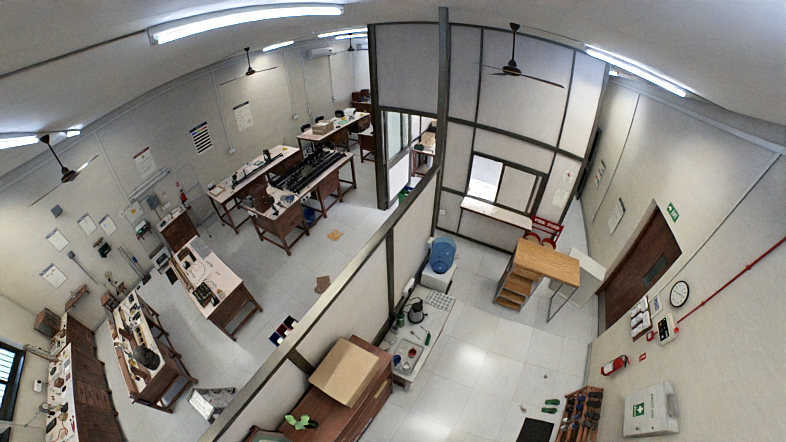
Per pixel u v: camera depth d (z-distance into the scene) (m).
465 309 3.438
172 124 3.629
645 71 1.031
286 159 5.490
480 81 2.767
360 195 5.653
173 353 2.464
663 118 1.609
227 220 5.194
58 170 1.541
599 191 4.047
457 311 3.425
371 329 2.091
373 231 4.769
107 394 1.549
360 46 7.758
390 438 2.094
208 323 3.181
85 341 1.917
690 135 1.115
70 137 1.609
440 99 1.853
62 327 1.564
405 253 2.220
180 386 2.222
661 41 0.381
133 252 3.424
